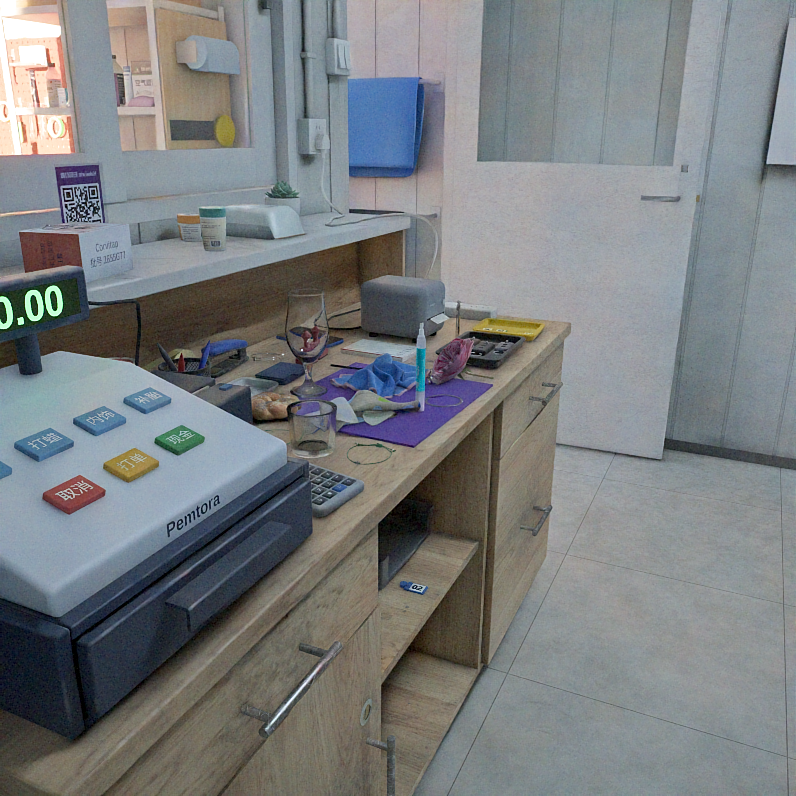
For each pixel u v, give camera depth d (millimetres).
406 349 1650
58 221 1329
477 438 1526
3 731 609
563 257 2908
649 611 2056
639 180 2722
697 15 2504
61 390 823
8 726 614
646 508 2621
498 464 1546
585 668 1835
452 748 1594
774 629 1986
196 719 703
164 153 1588
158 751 658
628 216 2773
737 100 2651
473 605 1650
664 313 2826
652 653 1890
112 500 687
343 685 996
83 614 590
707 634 1964
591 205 2812
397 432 1210
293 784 905
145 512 684
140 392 851
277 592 796
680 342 2971
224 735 751
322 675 934
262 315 1724
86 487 682
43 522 638
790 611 2062
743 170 2707
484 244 3013
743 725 1663
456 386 1431
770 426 2923
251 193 1819
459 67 2847
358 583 992
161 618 651
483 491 1556
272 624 785
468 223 3012
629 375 2945
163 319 1431
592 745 1605
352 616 990
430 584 1439
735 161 2709
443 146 3137
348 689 1012
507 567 1735
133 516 675
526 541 1877
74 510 658
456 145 2939
